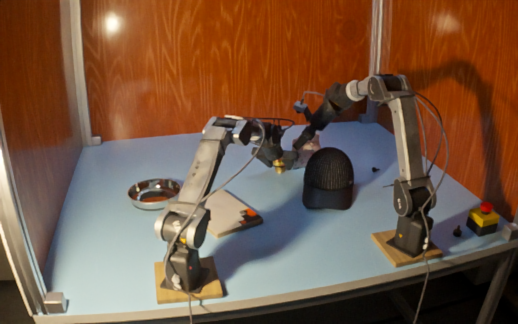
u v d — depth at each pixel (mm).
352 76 1927
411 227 1022
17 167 861
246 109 1870
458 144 1413
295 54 1827
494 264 2018
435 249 1047
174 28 1666
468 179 1372
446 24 1387
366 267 1016
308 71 1870
